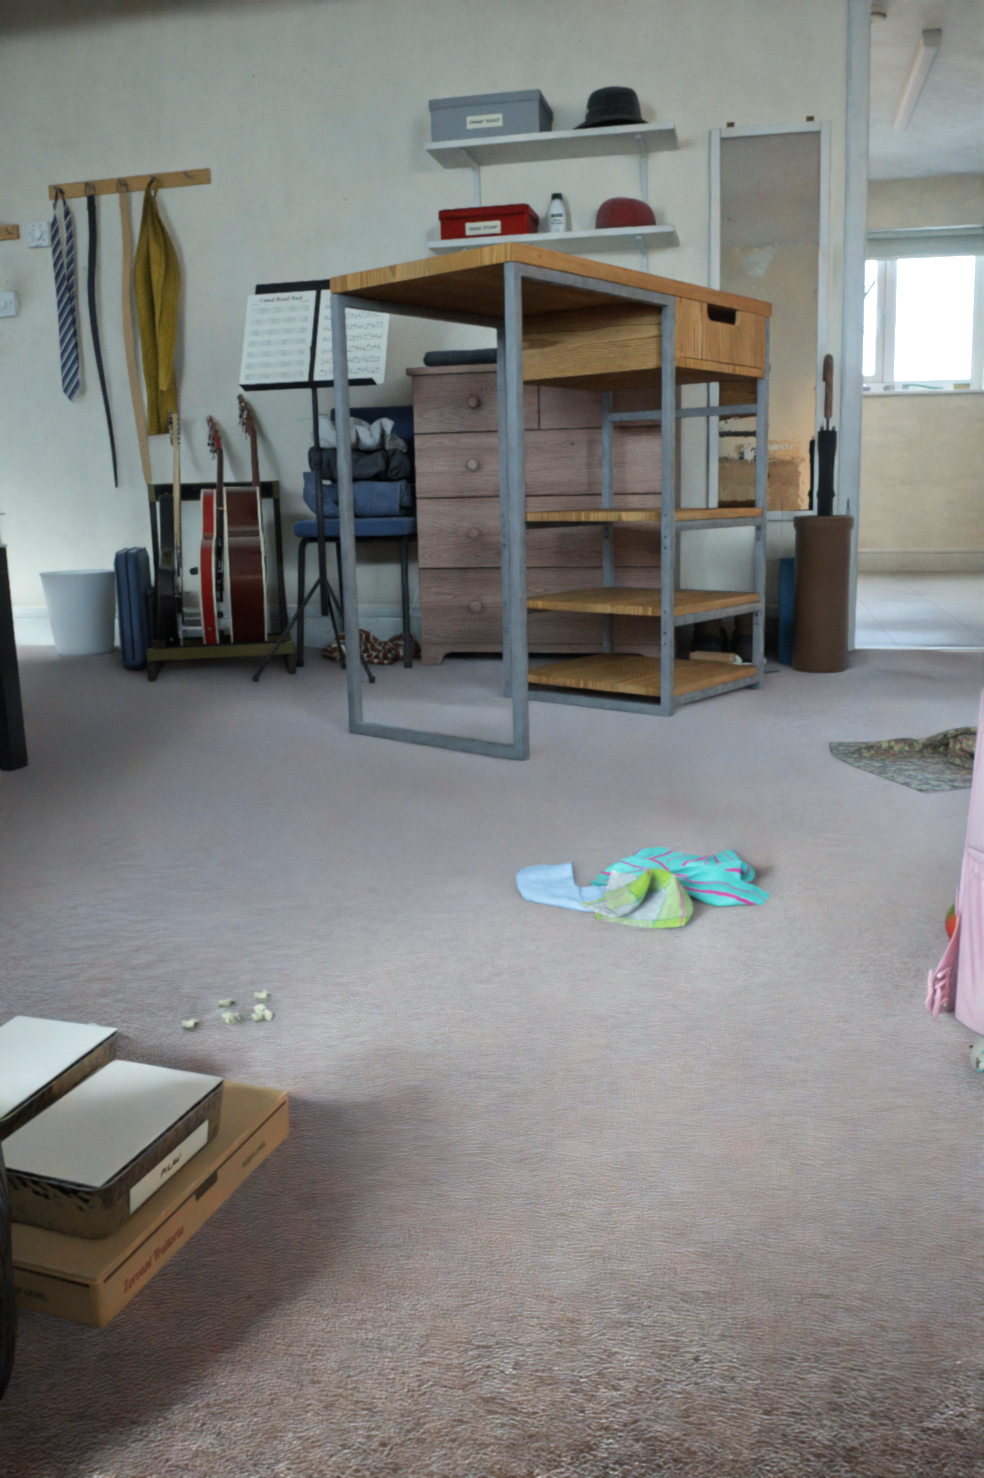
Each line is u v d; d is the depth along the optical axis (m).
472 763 2.339
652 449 3.393
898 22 4.422
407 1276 0.806
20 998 1.273
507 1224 0.863
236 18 3.828
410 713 2.886
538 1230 0.855
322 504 3.405
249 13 3.816
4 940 1.444
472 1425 0.672
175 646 3.495
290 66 3.822
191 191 3.979
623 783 2.154
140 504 4.252
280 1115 0.976
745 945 1.380
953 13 4.331
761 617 3.060
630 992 1.260
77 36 3.958
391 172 3.819
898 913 1.468
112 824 1.960
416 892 1.592
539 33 3.632
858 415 3.642
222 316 4.044
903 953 1.343
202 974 1.332
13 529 4.388
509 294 2.172
